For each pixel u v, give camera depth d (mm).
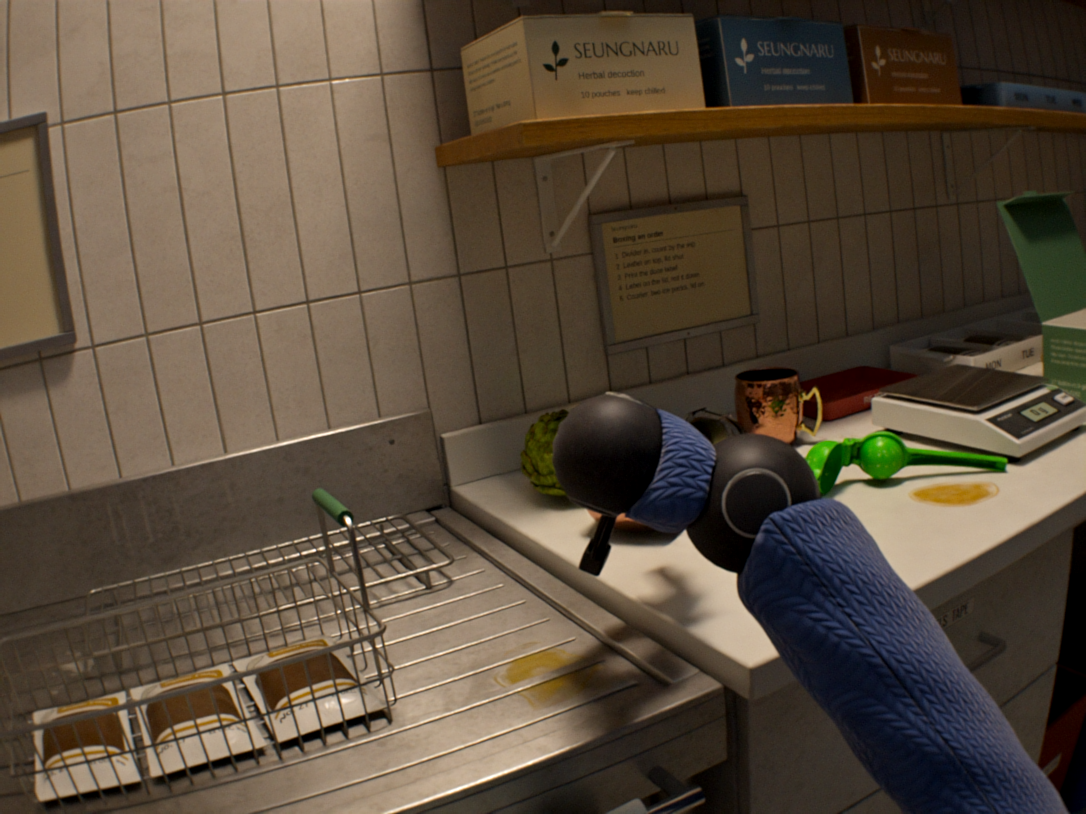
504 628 864
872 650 509
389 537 1077
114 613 784
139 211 1017
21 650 892
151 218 1025
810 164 1452
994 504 906
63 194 971
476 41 1076
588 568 705
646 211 1309
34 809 594
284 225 1100
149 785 642
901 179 1555
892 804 846
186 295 1059
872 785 822
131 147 1000
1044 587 912
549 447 1081
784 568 532
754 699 694
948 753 487
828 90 1160
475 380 1246
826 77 1156
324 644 846
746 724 726
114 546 1038
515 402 1277
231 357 1096
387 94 1131
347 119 1114
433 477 1215
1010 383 1128
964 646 851
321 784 636
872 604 519
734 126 1061
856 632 514
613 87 1016
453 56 1161
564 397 1310
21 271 955
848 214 1505
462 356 1232
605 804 669
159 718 709
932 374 1232
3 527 970
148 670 844
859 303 1544
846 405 1303
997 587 862
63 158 964
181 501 1070
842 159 1483
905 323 1582
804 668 538
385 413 1196
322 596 919
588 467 566
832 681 524
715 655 727
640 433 567
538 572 972
